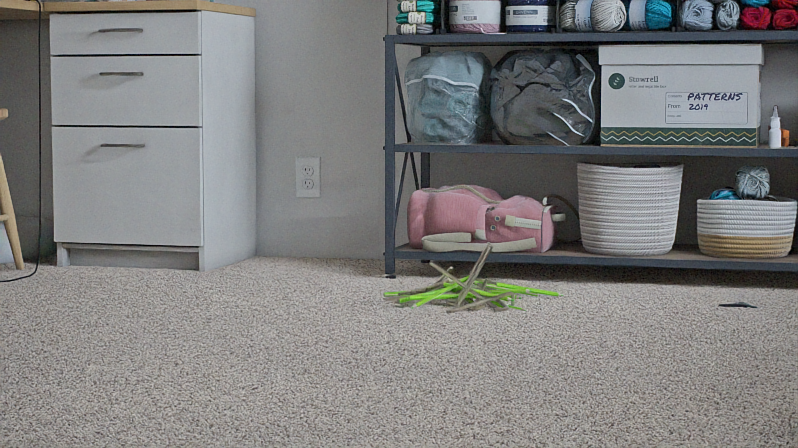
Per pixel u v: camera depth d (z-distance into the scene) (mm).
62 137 4108
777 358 2746
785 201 3836
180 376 2601
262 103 4409
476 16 3829
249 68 4336
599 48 3735
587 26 3759
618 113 3743
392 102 3865
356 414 2290
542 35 3748
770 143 3684
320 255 4403
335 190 4372
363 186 4348
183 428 2197
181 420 2238
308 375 2596
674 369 2654
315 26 4343
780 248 3727
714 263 3685
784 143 3744
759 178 3716
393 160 3883
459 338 2986
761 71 3918
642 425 2215
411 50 4273
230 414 2297
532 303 3471
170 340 2967
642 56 3708
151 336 2997
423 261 4265
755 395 2426
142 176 4054
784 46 3997
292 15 4359
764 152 3629
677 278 3911
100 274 4002
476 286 3545
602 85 3748
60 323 3181
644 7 3727
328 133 4362
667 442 2109
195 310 3357
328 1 4326
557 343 2918
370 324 3163
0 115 3914
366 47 4308
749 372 2619
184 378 2574
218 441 2109
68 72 4085
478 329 3097
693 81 3687
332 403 2371
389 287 3740
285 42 4372
